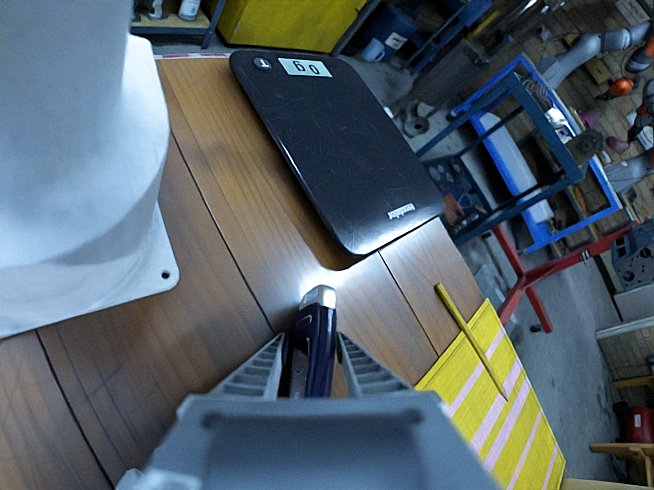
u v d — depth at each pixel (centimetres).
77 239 9.0
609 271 380.0
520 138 278.6
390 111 199.8
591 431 201.4
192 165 21.0
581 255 154.1
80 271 10.3
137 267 16.1
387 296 26.0
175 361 15.8
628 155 214.5
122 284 15.3
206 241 19.6
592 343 266.6
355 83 34.0
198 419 7.2
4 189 7.3
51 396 11.8
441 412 7.5
